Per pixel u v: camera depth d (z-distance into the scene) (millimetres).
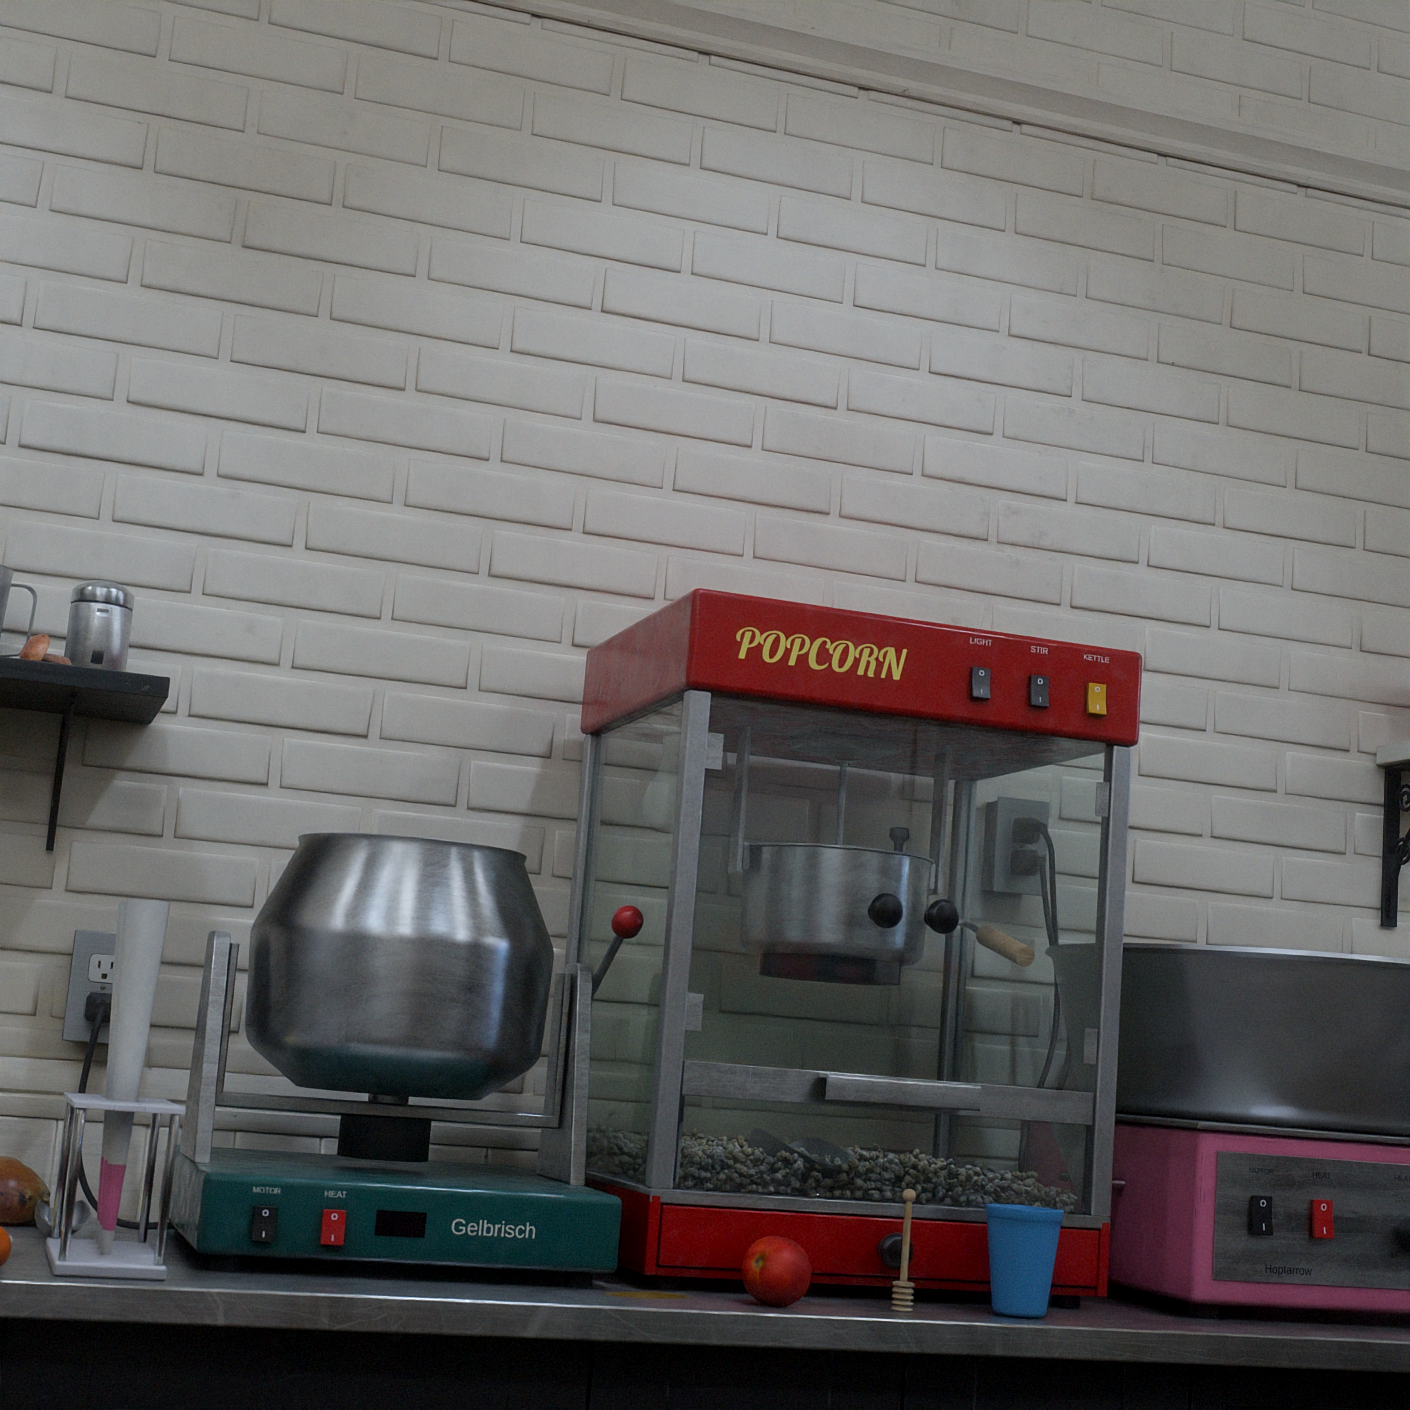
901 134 2791
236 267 2502
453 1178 2079
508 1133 2467
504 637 2549
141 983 1888
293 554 2485
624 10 2677
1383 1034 2229
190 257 2486
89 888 2365
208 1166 1972
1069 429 2813
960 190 2807
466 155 2606
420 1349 1867
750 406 2677
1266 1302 2185
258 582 2465
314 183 2544
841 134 2766
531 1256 1979
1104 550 2805
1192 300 2895
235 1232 1902
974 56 2810
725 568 2641
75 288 2443
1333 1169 2225
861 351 2735
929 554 2727
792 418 2693
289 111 2546
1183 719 2809
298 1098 2110
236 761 2431
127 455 2436
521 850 2519
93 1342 1787
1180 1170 2212
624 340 2638
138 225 2476
